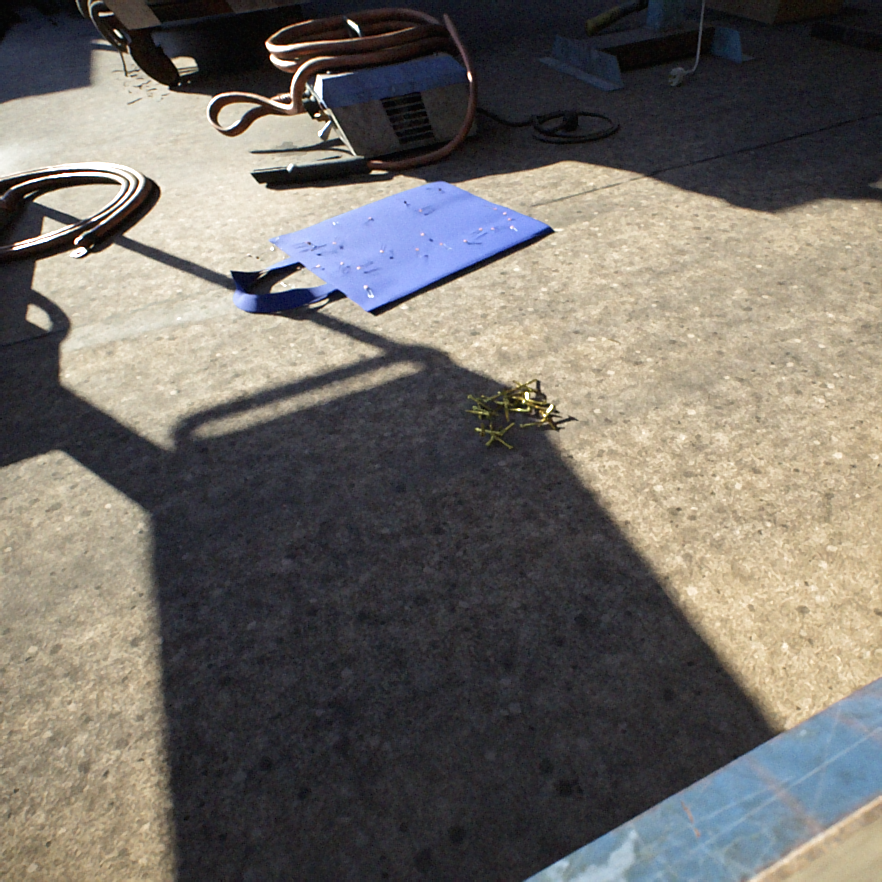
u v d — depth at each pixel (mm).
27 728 266
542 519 329
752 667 265
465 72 635
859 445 352
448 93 655
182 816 238
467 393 407
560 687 264
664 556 307
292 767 248
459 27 1193
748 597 288
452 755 247
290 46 586
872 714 119
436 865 221
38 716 269
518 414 389
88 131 870
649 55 901
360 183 673
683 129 726
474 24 1204
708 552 307
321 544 326
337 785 242
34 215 667
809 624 277
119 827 236
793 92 795
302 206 639
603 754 244
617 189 619
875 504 322
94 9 874
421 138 721
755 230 540
